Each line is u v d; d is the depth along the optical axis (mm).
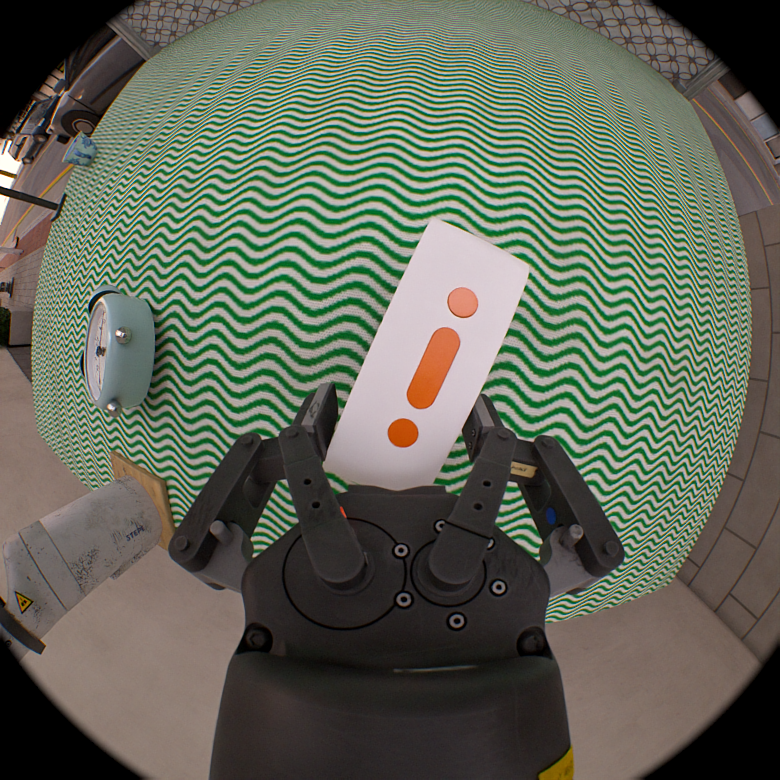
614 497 196
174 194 173
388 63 143
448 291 107
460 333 110
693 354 171
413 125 159
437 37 128
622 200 156
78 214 172
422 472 119
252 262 182
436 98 152
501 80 140
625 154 143
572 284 173
